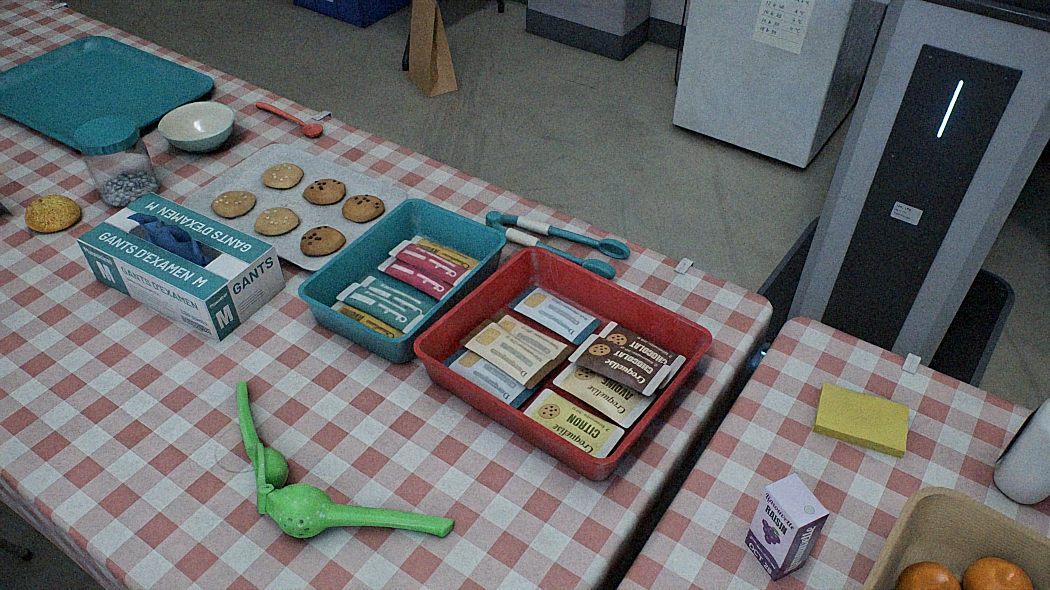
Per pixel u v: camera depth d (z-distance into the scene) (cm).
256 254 105.0
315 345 103.6
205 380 99.3
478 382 97.1
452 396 97.7
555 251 114.7
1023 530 77.8
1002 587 75.0
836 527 85.2
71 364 101.1
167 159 133.9
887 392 98.6
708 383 99.4
